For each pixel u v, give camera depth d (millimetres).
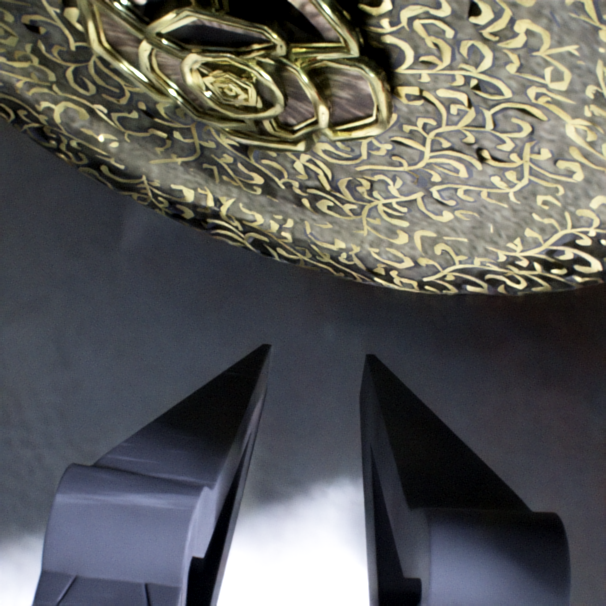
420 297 420
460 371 413
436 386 410
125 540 197
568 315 421
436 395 409
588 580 393
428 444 236
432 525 200
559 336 419
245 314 414
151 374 406
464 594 197
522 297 422
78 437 397
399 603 238
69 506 198
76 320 410
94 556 197
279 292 418
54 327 409
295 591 386
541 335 418
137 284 415
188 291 416
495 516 203
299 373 409
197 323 412
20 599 380
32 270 415
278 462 399
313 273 421
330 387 408
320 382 408
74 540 197
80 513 198
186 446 227
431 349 414
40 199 423
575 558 395
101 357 406
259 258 421
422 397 409
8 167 426
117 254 418
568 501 401
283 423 403
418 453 232
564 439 407
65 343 407
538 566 198
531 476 402
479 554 198
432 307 419
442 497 220
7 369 403
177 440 228
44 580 196
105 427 399
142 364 407
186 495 201
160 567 197
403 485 222
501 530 200
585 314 422
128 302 413
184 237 422
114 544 197
